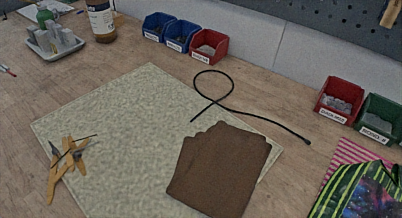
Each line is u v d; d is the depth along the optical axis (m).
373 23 0.511
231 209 0.388
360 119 0.553
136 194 0.427
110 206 0.406
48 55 0.772
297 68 0.723
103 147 0.501
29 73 0.696
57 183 0.434
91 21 0.789
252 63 0.817
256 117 0.599
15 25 0.964
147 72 0.717
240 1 0.697
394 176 0.470
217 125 0.543
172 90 0.658
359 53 0.582
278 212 0.417
